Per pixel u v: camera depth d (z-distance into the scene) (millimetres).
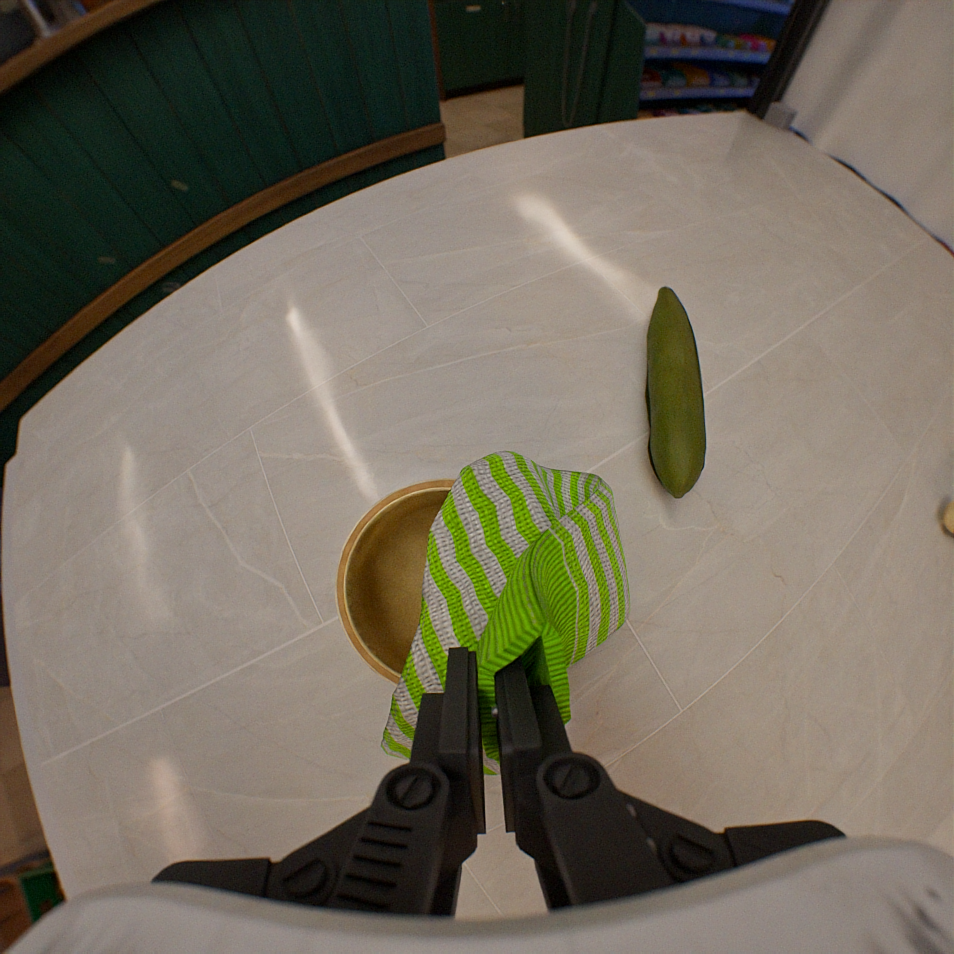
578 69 1117
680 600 185
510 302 260
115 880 132
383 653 150
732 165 338
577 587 116
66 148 329
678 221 291
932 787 118
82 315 554
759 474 205
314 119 534
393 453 226
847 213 308
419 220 304
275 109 480
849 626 166
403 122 623
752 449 211
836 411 215
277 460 230
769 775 144
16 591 209
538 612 75
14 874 449
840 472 200
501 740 57
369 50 458
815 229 292
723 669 169
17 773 762
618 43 907
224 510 221
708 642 176
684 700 167
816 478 200
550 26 1044
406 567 191
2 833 665
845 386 222
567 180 319
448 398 236
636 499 206
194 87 376
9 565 221
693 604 184
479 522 140
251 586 203
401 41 464
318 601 199
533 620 73
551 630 72
